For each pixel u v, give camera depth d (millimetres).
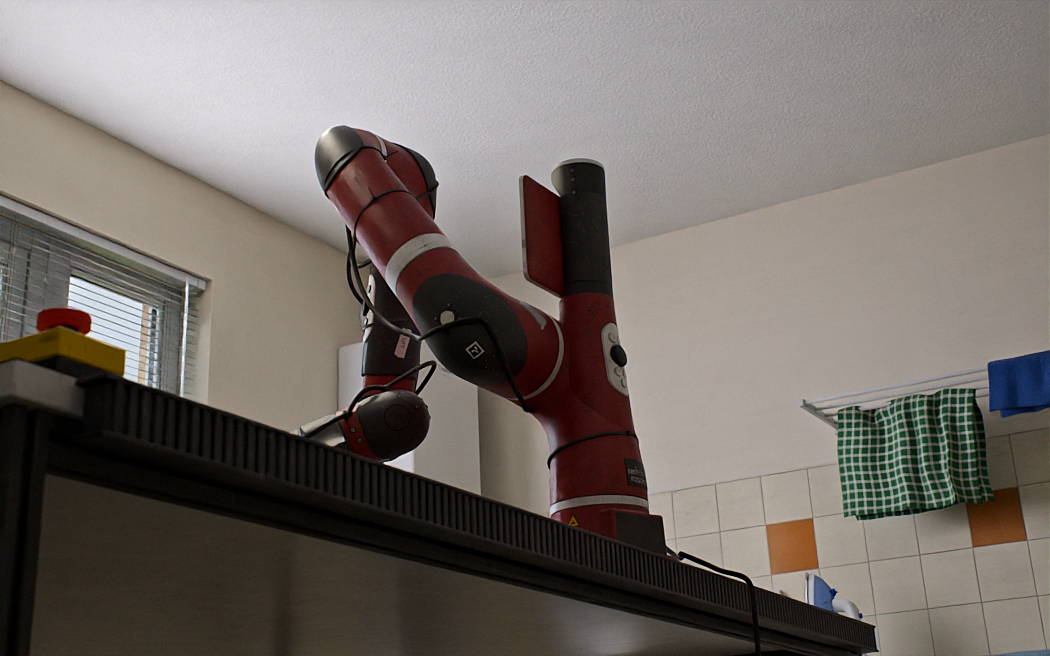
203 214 4251
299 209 4502
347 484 1176
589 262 2042
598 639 2245
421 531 1290
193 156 4124
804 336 4457
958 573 4000
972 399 3932
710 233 4742
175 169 4187
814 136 4199
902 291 4340
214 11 3418
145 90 3754
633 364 4736
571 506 1893
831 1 3511
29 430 951
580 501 1888
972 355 4171
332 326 4693
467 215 4609
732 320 4601
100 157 3924
